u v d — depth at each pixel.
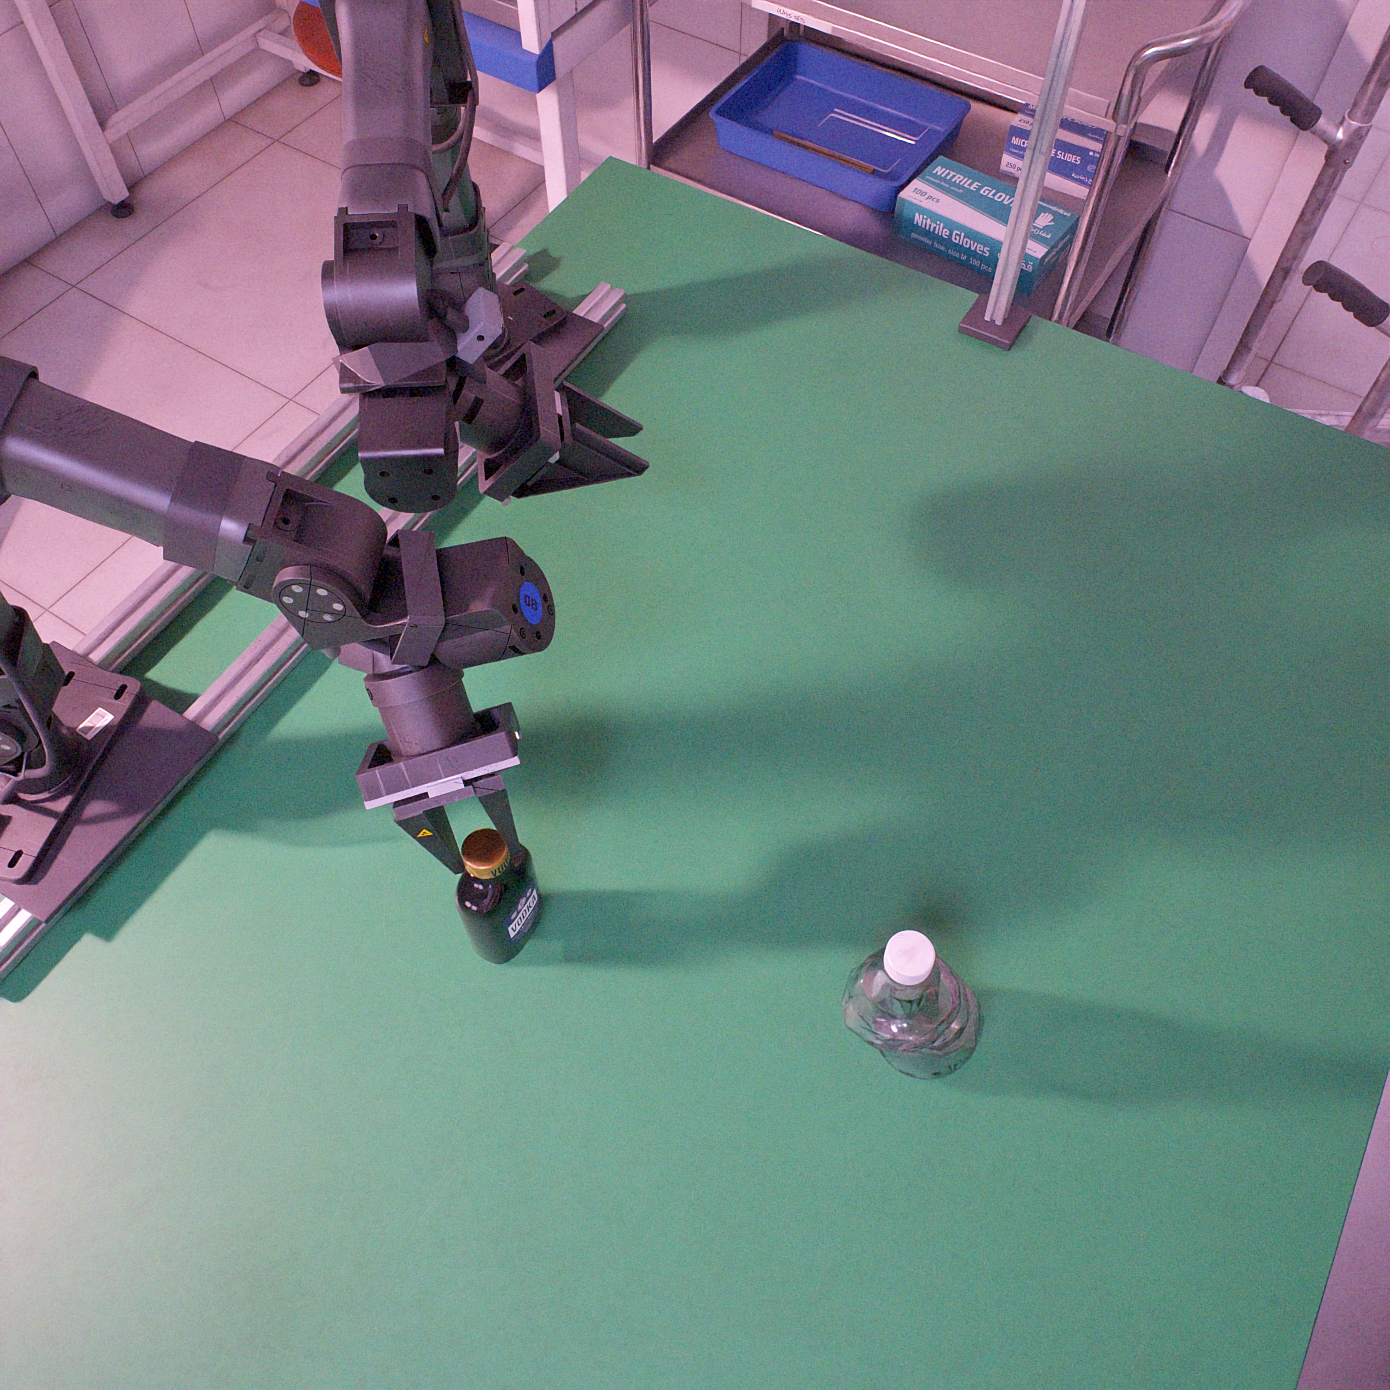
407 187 0.785
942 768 1.045
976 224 1.785
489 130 2.579
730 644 1.113
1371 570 1.164
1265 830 1.016
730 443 1.246
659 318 1.345
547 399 0.900
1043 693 1.087
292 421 2.373
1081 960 0.955
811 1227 0.850
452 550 0.758
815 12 1.587
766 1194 0.861
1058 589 1.149
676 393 1.283
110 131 2.581
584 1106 0.893
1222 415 1.272
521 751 1.051
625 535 1.180
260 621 1.123
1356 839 1.012
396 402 0.814
